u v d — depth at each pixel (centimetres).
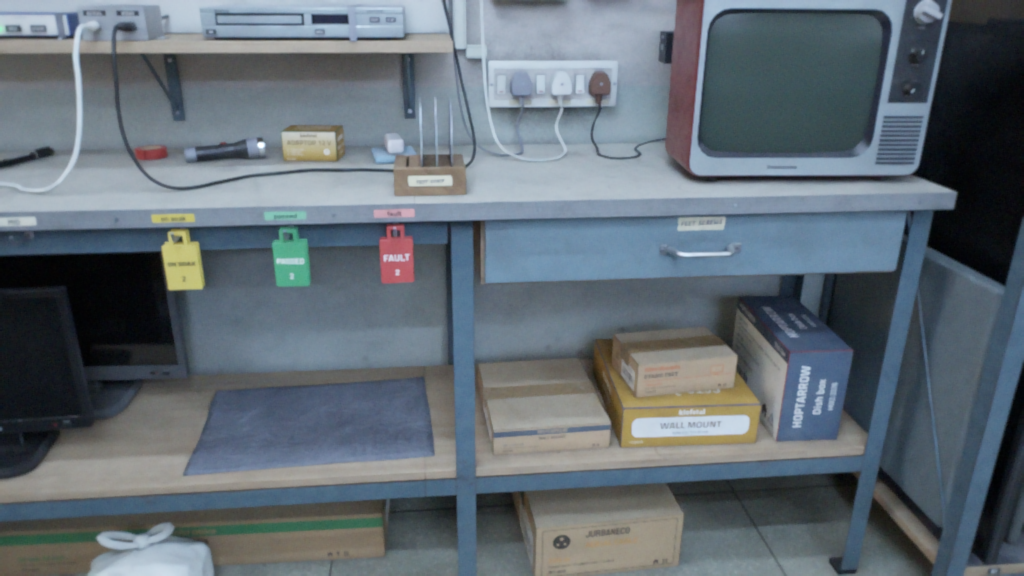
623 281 174.8
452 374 172.0
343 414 155.3
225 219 113.8
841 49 122.1
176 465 138.7
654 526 153.8
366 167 138.9
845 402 172.8
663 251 124.7
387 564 158.4
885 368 139.4
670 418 143.3
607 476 141.6
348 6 131.9
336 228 119.5
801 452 144.7
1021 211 129.6
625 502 157.0
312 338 171.9
